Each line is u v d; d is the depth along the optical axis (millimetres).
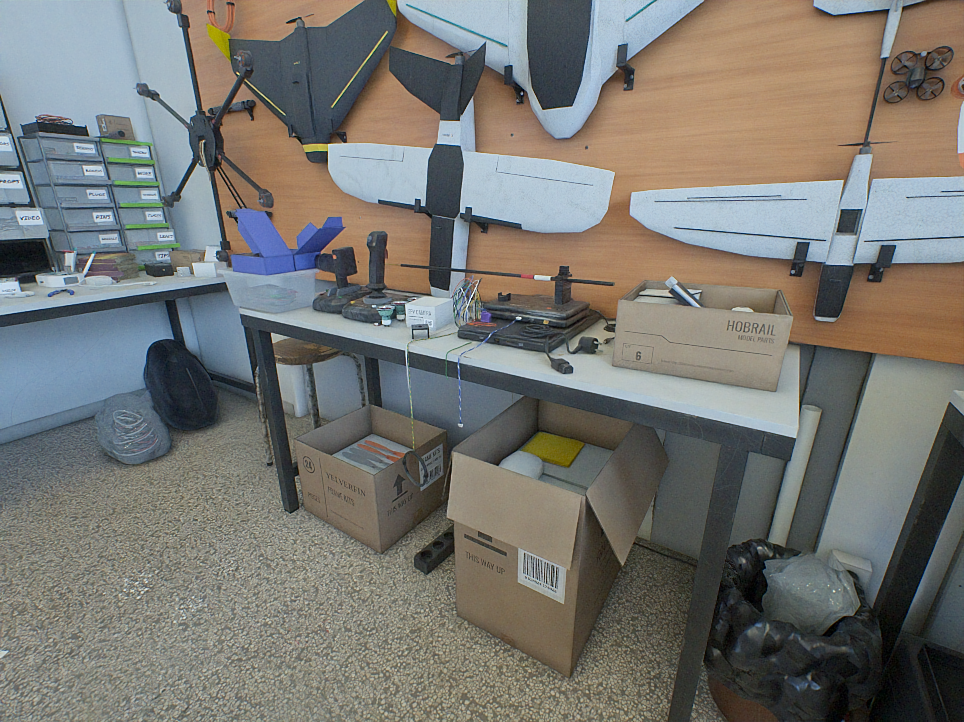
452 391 1803
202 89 1985
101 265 1940
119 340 2449
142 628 1205
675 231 1054
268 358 1459
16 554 1461
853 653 790
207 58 1907
